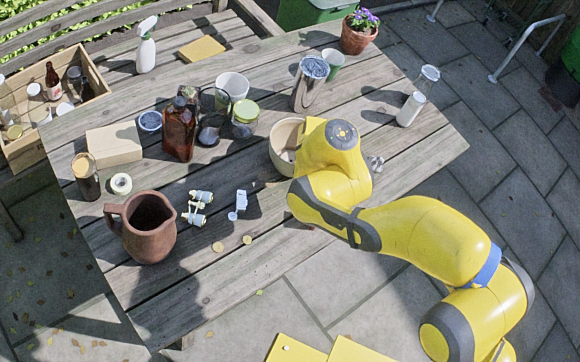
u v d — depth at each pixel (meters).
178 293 0.970
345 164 0.832
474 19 3.482
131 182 1.060
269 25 1.696
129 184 1.054
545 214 2.448
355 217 0.717
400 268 1.997
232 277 1.022
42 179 1.774
